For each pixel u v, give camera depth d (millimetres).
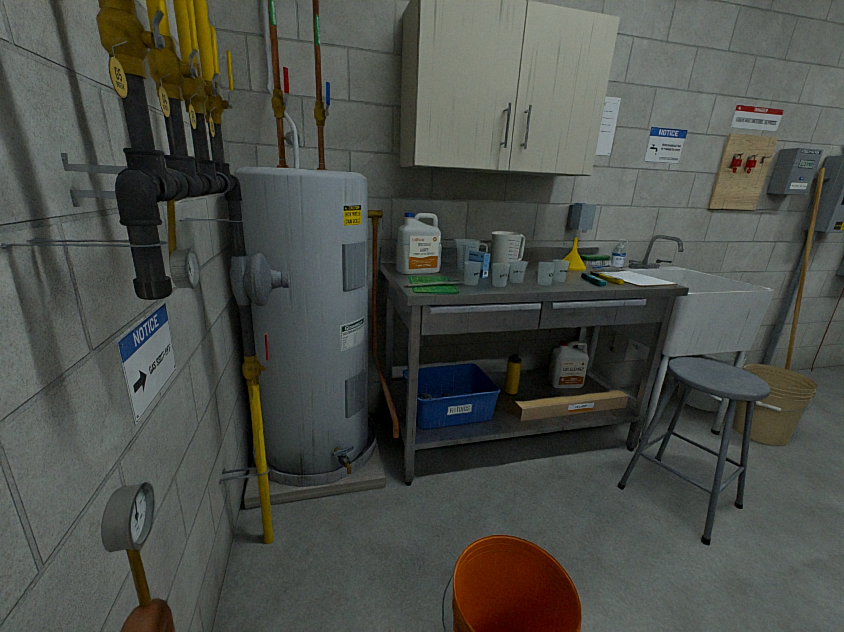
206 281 1253
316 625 1196
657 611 1284
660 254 2453
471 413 1829
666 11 1977
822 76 2332
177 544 927
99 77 673
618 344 2604
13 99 477
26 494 470
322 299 1447
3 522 436
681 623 1253
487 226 2102
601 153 2131
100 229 651
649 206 2320
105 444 639
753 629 1250
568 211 2196
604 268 2020
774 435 2155
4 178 457
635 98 2082
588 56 1651
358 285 1537
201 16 825
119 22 455
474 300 1503
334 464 1699
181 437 977
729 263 2620
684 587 1368
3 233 451
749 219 2542
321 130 1534
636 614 1272
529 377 2339
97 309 632
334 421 1633
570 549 1486
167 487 880
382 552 1437
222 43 1570
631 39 1978
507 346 2385
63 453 537
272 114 1689
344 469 1686
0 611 429
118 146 725
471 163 1670
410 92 1621
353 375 1642
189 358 1060
